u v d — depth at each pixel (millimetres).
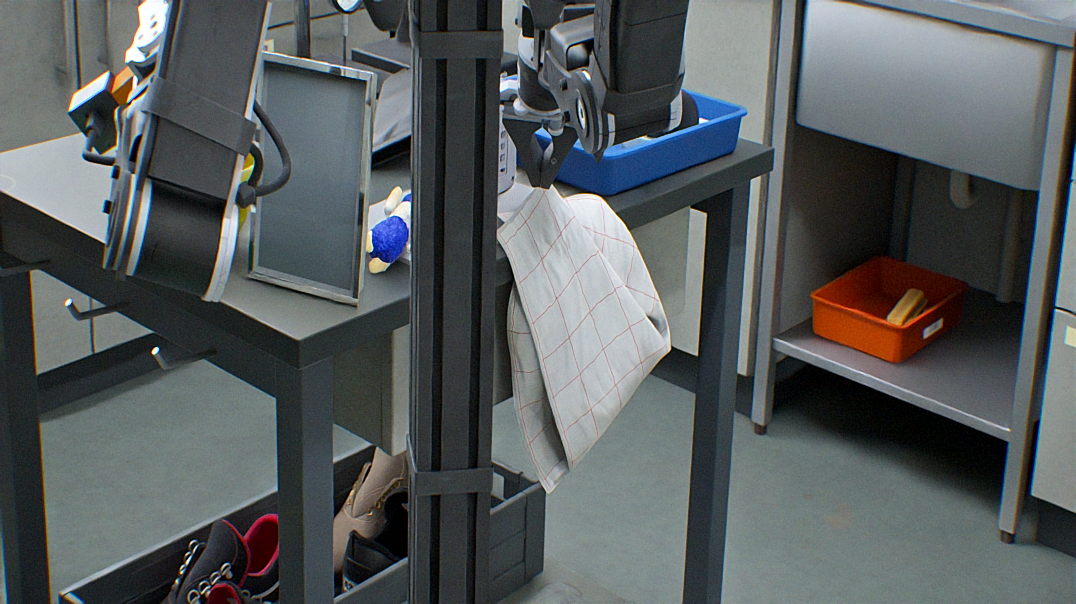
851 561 2886
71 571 2751
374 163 1875
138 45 1272
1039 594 2815
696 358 3446
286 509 1538
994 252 3509
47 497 2967
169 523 2904
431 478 1251
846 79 3007
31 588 1958
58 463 3082
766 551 2904
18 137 3027
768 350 3246
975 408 2992
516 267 1652
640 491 3080
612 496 3058
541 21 1140
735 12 3145
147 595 2101
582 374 1716
